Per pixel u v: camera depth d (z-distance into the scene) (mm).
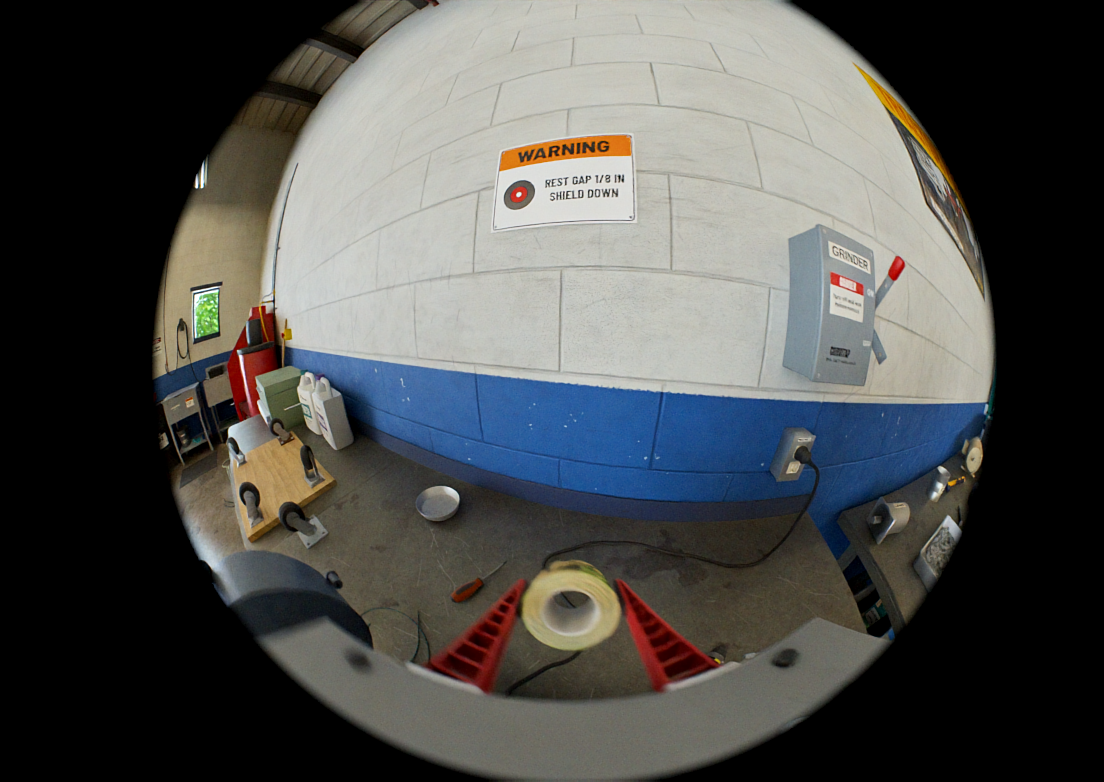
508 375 512
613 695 112
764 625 163
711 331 398
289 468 384
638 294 416
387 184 485
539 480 559
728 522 457
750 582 272
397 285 542
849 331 230
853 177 188
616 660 180
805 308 289
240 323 1160
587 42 254
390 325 577
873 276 186
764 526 408
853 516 298
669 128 315
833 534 384
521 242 442
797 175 261
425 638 168
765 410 399
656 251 391
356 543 304
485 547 412
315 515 308
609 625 75
